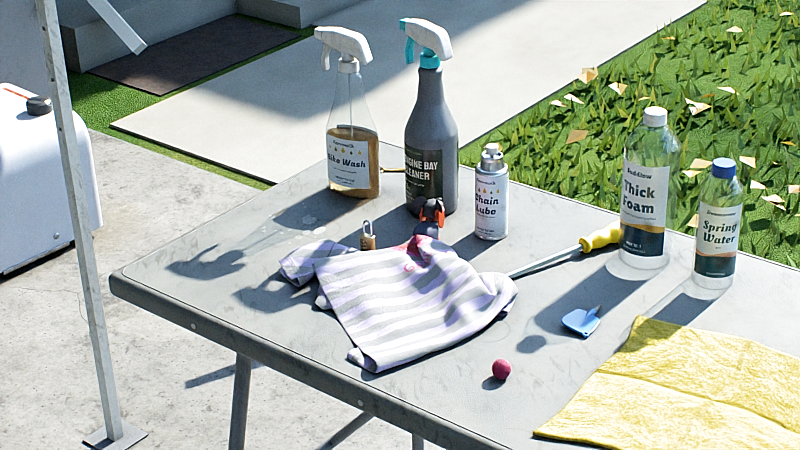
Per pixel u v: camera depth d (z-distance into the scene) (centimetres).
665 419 158.7
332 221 207.1
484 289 179.5
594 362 170.6
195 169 396.7
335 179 214.2
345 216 208.5
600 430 157.1
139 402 291.4
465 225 204.7
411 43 199.9
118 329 318.3
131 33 460.6
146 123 426.5
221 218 209.0
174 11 497.2
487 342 175.4
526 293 186.2
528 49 476.7
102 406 275.7
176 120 428.0
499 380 167.6
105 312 325.4
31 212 340.5
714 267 183.6
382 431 279.8
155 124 425.6
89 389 296.4
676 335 174.8
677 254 194.9
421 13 514.8
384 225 205.4
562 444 155.7
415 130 201.4
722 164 178.7
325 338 177.3
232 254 198.5
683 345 172.6
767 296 183.8
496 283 181.6
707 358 169.8
